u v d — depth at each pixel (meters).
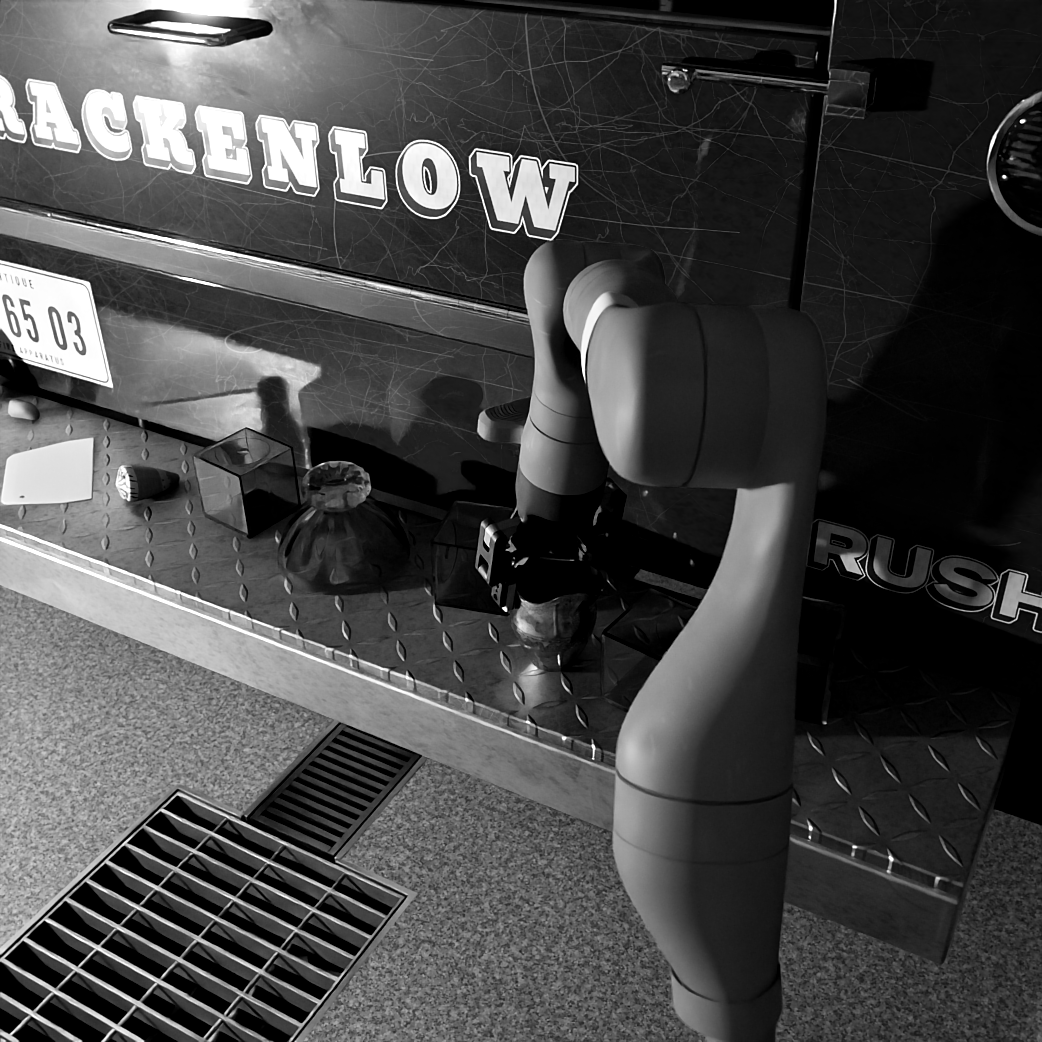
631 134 1.017
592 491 1.005
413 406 1.289
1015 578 1.041
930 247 0.940
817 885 0.987
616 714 1.081
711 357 0.573
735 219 1.008
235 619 1.216
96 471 1.444
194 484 1.416
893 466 1.047
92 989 1.482
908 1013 1.411
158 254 1.368
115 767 1.761
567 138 1.048
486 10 1.027
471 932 1.514
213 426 1.466
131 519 1.356
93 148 1.337
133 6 1.212
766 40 0.925
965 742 1.045
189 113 1.244
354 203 1.195
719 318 0.588
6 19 1.307
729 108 0.965
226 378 1.413
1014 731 1.058
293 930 1.523
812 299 1.009
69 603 1.349
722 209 1.009
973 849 0.948
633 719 0.629
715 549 1.184
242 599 1.230
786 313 0.600
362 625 1.192
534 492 1.005
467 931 1.515
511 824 1.659
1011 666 1.085
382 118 1.131
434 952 1.490
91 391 1.551
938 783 1.006
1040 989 1.434
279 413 1.397
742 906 0.606
